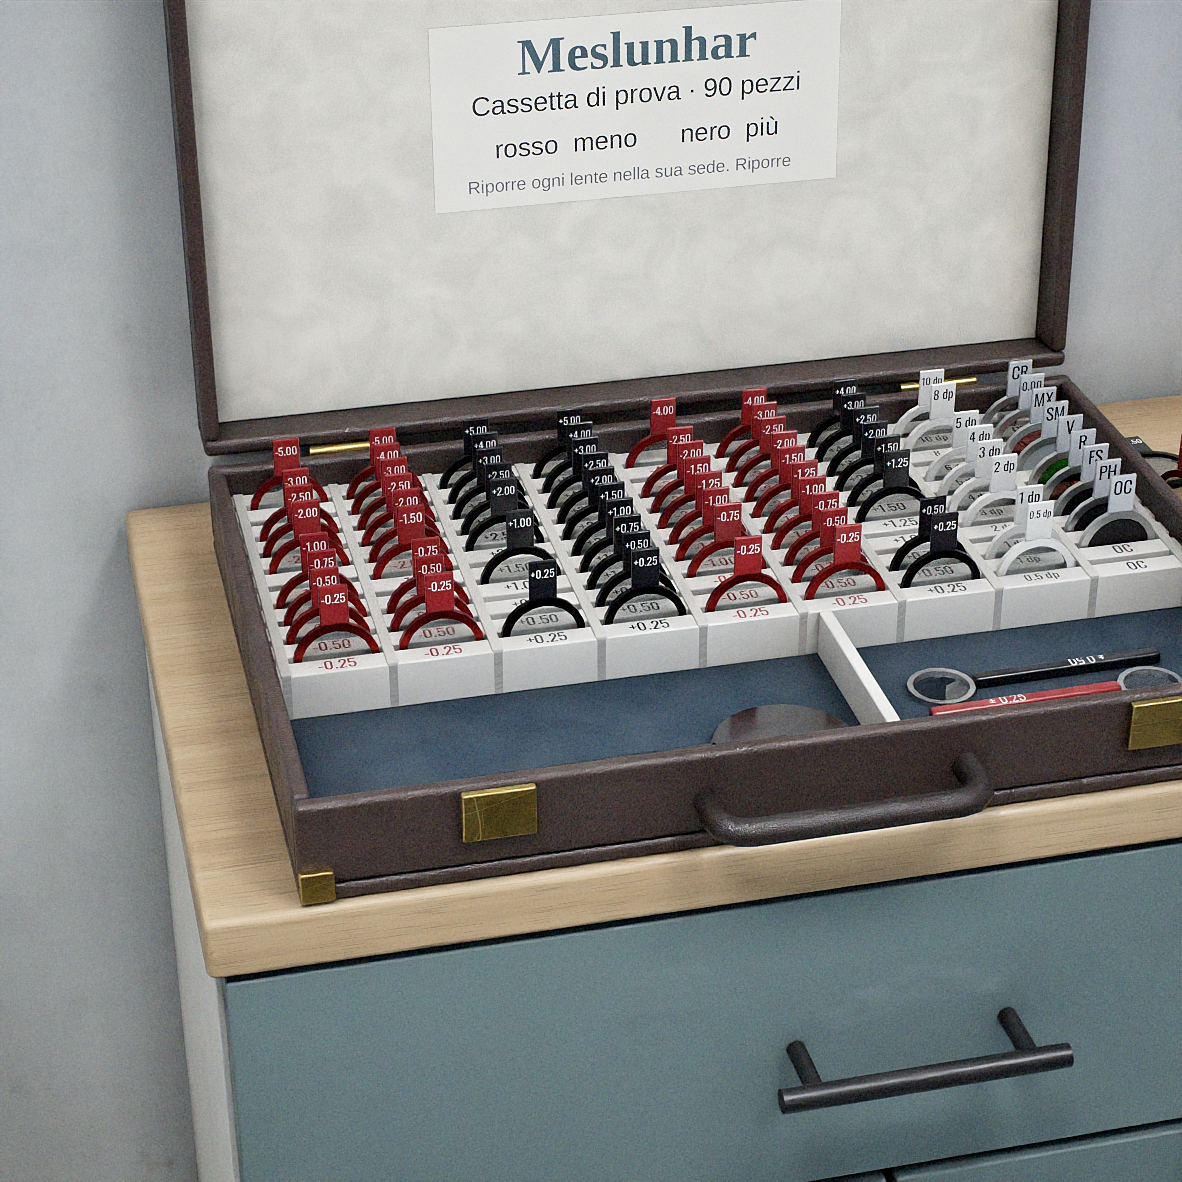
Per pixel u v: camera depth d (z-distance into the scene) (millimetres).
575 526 1264
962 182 1343
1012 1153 1219
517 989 1103
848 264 1349
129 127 1258
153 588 1279
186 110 1212
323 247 1280
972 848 1119
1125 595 1230
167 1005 1507
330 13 1230
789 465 1263
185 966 1370
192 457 1348
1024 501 1227
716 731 1142
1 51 1227
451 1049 1110
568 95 1274
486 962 1092
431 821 1053
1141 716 1106
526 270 1310
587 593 1209
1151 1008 1191
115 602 1377
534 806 1057
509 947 1091
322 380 1311
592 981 1110
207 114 1238
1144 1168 1238
